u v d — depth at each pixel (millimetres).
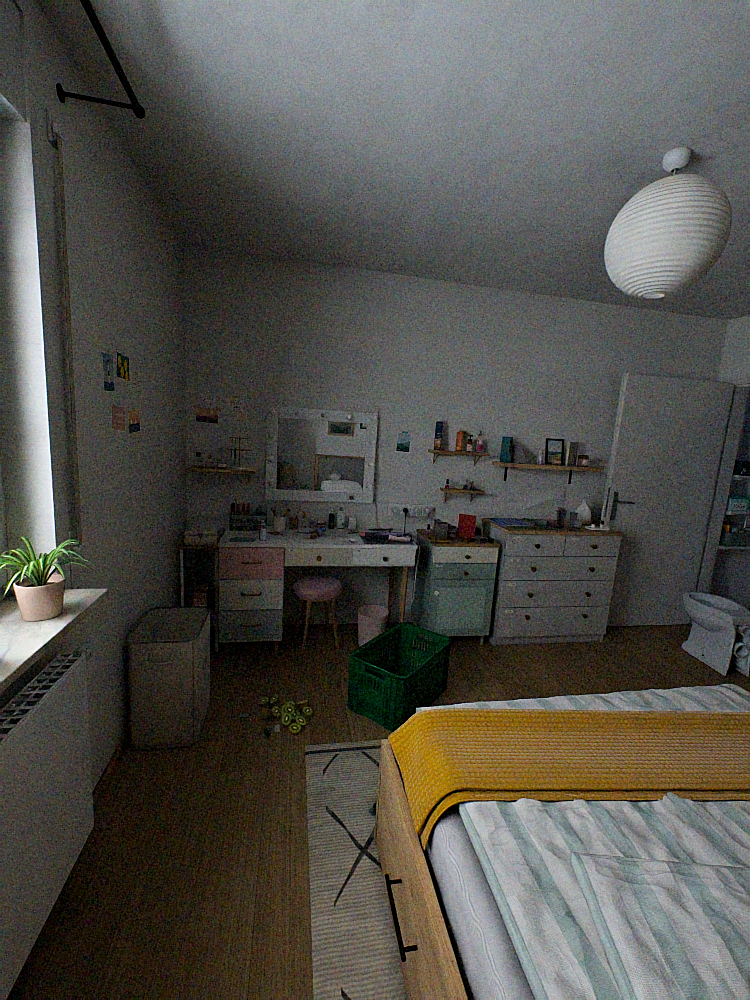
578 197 1896
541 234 2254
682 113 1388
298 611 2970
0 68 1029
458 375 3147
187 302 2736
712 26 1099
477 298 3076
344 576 3249
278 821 1619
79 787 1285
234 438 2931
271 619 2683
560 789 1111
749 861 969
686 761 1230
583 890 860
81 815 1303
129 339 1856
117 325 1727
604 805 1085
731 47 1153
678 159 1555
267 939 1245
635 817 1058
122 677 1895
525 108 1410
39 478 1284
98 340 1566
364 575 3277
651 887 849
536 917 823
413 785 1206
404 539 2805
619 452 3294
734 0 1033
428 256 2622
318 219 2247
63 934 1226
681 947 749
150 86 1419
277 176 1884
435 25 1145
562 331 3239
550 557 3043
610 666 2925
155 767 1833
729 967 723
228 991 1126
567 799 1095
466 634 3030
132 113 1551
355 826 1613
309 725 2153
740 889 856
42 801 1090
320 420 2975
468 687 2570
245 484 2997
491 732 1304
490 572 2981
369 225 2277
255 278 2786
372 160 1731
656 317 3363
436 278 2979
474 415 3222
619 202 1914
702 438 3412
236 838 1543
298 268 2823
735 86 1274
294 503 3083
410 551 2779
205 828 1573
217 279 2746
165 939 1230
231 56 1283
